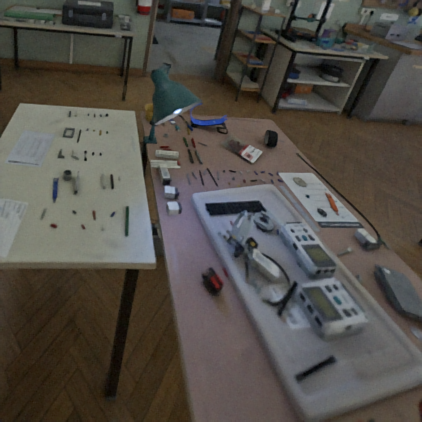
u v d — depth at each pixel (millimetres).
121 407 954
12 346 1051
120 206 827
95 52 3182
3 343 1056
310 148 2375
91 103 2645
